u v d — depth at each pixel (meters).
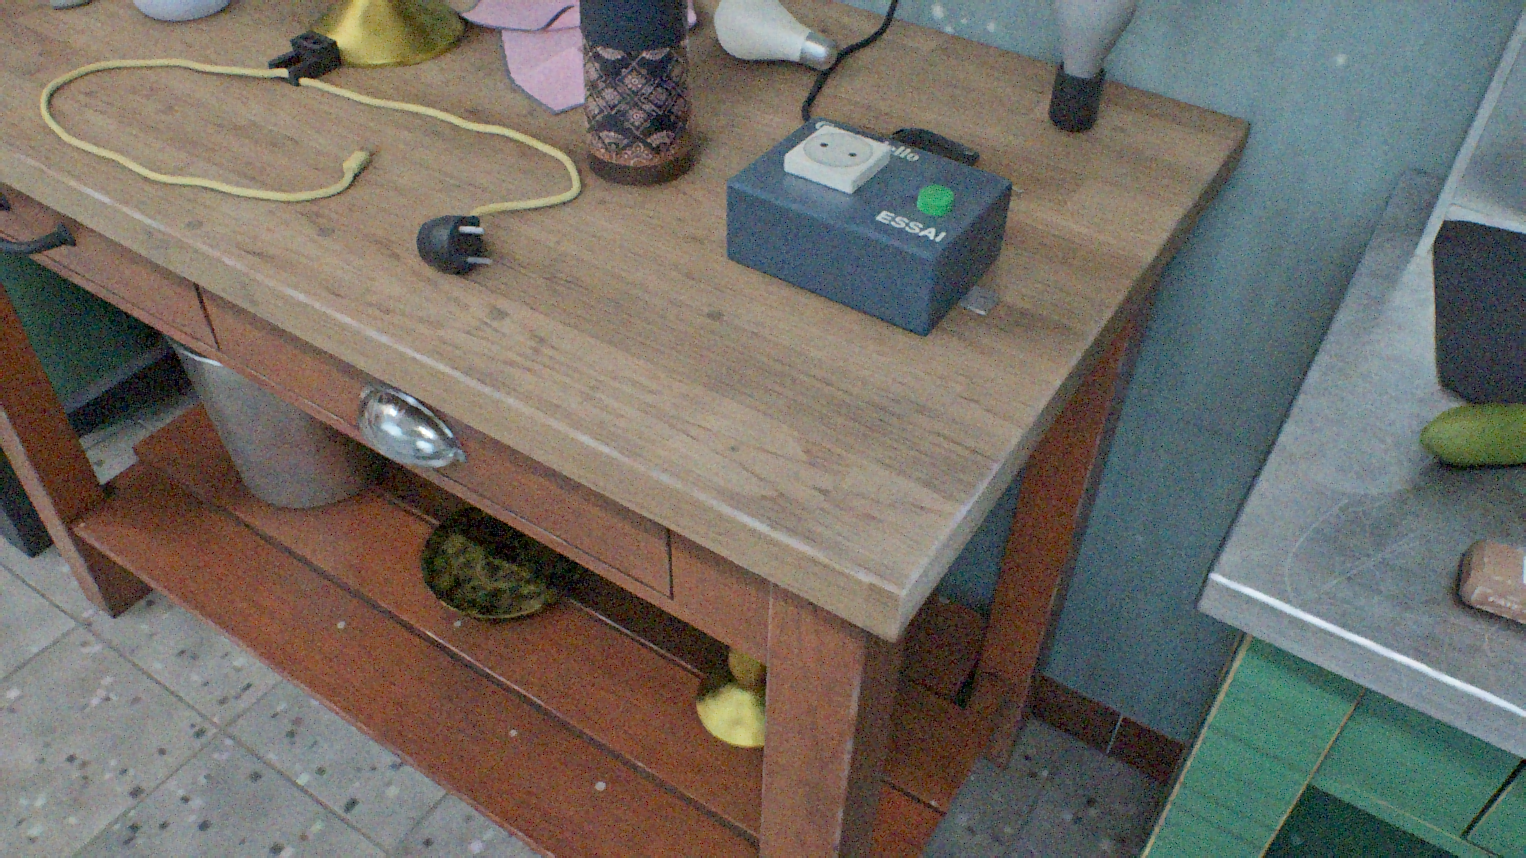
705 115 0.933
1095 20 0.855
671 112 0.825
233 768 1.456
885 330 0.735
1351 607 0.582
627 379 0.693
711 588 0.737
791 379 0.698
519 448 0.698
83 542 1.524
